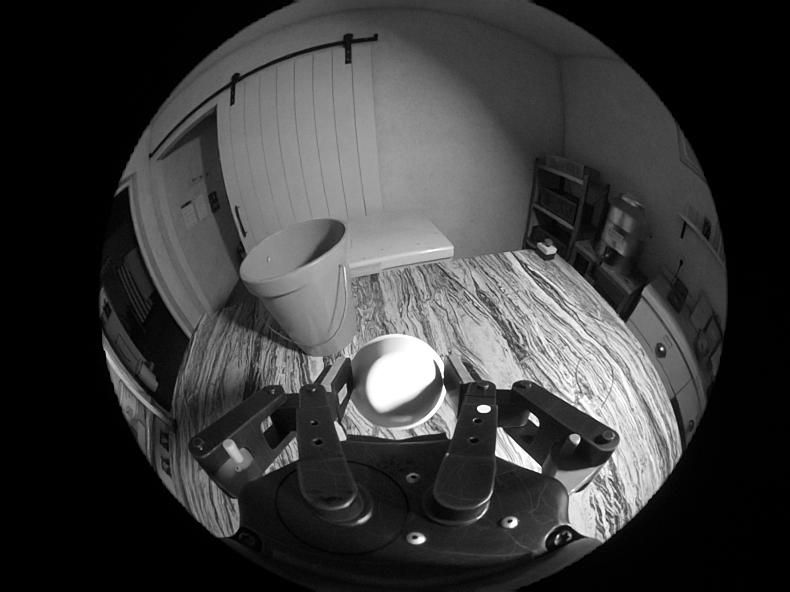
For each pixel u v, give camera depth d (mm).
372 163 1129
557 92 866
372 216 1237
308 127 856
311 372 471
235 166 811
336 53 534
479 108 1020
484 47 619
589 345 465
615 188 927
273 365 478
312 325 410
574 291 647
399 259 883
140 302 1458
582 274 1576
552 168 1192
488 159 1301
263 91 548
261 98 580
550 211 1414
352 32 434
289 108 721
